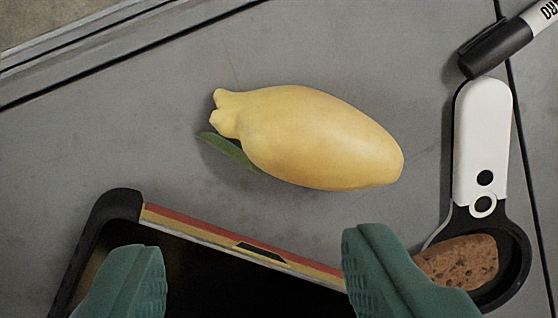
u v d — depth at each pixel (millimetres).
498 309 432
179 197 343
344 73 330
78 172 324
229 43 310
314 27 315
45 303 356
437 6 324
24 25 1104
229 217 355
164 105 318
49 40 616
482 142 349
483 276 377
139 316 89
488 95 336
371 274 93
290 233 369
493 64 324
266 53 316
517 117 368
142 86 311
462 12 328
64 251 343
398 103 344
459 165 356
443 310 79
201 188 343
